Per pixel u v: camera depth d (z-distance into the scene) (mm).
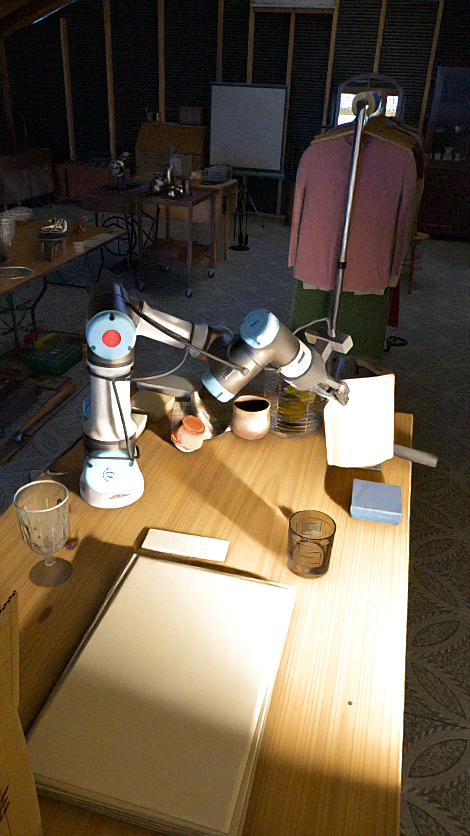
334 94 7239
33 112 8416
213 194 5256
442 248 7030
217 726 788
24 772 612
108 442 1033
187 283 5050
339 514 1234
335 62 7219
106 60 7779
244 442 1461
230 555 1115
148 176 5840
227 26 7338
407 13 6825
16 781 597
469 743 1749
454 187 7031
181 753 755
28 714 826
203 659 877
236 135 7417
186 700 819
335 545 1151
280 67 7395
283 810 731
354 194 2438
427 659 1999
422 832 1536
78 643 931
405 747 1731
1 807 571
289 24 7163
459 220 7175
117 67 7869
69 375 3735
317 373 1095
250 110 7250
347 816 728
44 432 3142
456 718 1817
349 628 978
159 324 1046
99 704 809
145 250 5062
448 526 2606
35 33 7943
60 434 3131
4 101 7810
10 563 1075
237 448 1436
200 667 865
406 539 1175
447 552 2461
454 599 2237
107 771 732
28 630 949
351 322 2905
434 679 1933
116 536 1148
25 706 836
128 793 711
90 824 709
